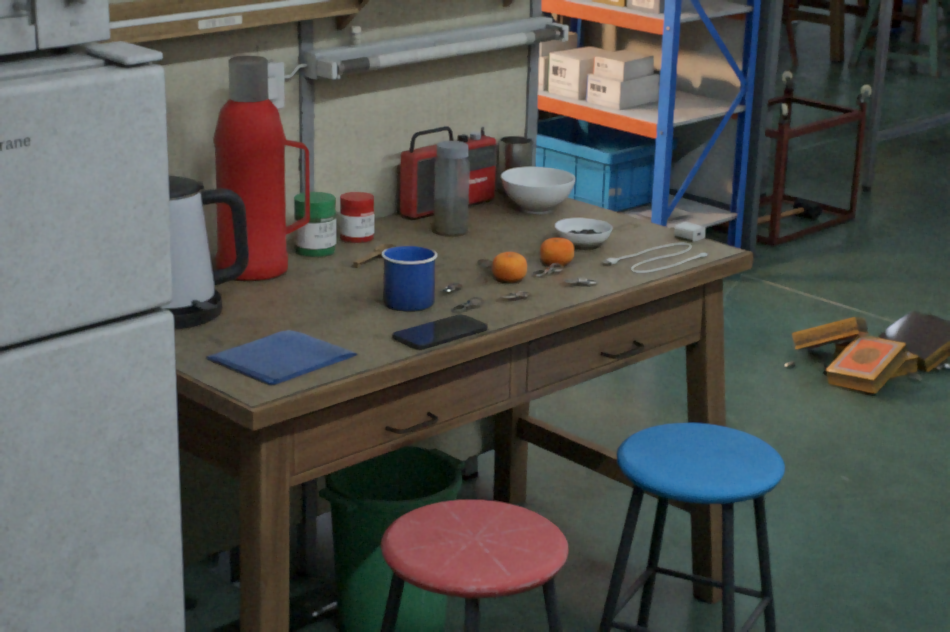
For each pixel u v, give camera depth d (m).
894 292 5.339
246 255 2.853
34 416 2.292
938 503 3.935
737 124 5.521
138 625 2.515
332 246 3.169
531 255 3.196
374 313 2.877
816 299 5.258
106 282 2.316
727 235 5.862
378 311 2.886
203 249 2.802
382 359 2.680
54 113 2.191
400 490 3.386
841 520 3.841
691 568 3.611
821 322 5.064
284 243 3.042
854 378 4.538
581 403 4.438
